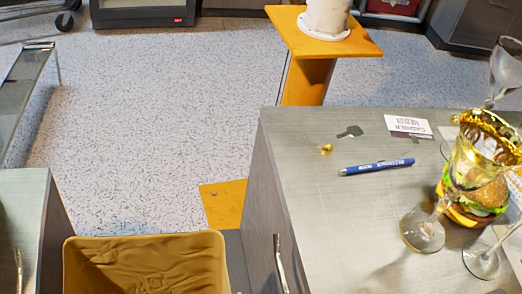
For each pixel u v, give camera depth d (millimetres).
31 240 544
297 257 518
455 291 514
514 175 672
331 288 484
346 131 668
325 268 501
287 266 565
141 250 448
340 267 506
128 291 520
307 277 488
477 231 591
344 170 603
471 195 551
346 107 712
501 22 2570
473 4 2408
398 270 520
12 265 508
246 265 877
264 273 709
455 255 553
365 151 651
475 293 517
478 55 2888
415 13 2798
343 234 540
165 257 471
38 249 540
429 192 622
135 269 478
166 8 2102
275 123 649
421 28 2900
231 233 918
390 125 705
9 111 1319
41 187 609
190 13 2166
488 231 595
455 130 740
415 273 521
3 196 576
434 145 698
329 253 516
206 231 452
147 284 516
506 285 535
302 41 883
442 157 683
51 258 603
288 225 549
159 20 2178
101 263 452
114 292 516
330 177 600
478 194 548
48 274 573
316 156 621
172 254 469
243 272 862
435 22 2729
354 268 509
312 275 491
